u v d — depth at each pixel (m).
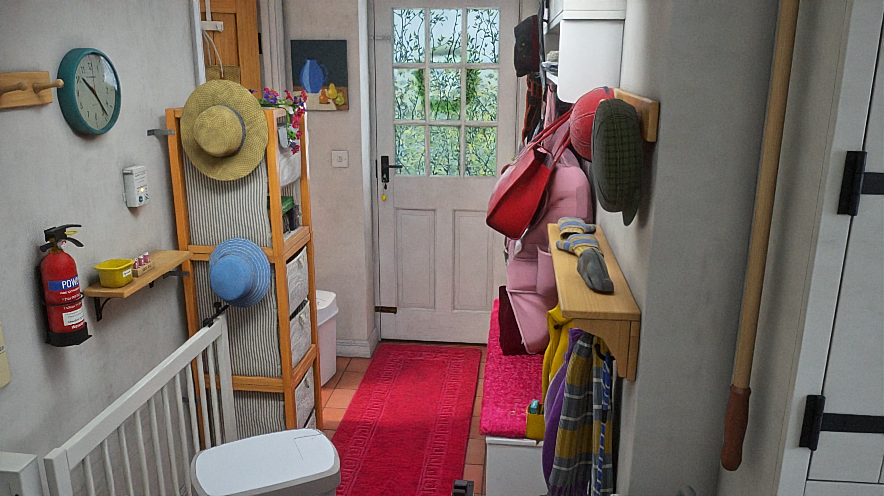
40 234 1.740
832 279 0.949
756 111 1.156
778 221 1.078
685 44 1.140
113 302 2.075
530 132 3.072
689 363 1.288
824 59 0.930
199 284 2.436
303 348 2.646
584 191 2.033
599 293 1.396
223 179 2.264
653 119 1.192
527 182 1.964
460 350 3.967
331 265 3.778
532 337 2.172
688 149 1.184
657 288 1.256
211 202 2.345
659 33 1.212
